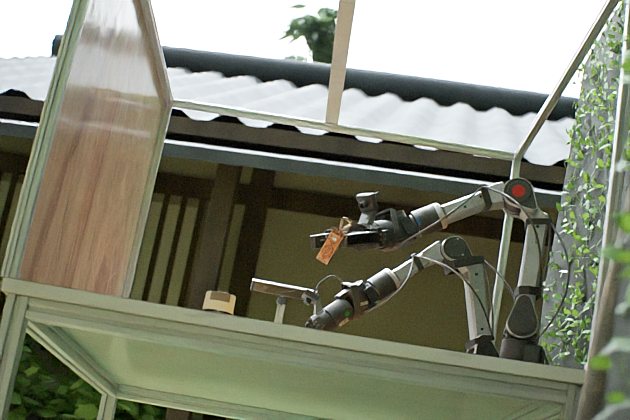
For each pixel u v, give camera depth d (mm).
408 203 6985
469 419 2715
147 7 2796
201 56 10141
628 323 971
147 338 2013
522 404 2345
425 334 6761
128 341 2352
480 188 2530
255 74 10095
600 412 1836
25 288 2019
